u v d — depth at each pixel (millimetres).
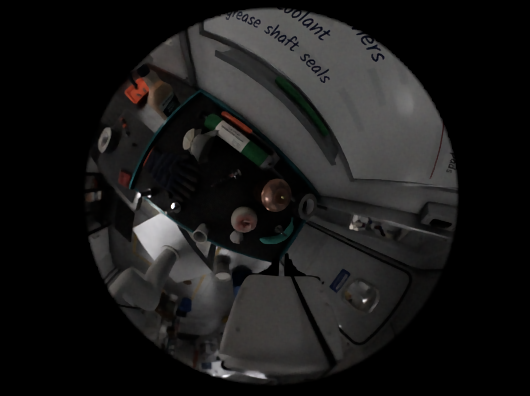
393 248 439
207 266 403
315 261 1127
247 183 327
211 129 215
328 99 99
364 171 171
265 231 386
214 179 277
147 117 139
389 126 61
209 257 510
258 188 283
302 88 103
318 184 405
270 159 288
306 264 1188
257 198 294
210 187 275
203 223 275
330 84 73
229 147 280
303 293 64
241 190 322
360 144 129
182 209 240
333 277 804
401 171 87
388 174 120
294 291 68
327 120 137
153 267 159
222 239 314
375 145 105
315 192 460
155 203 190
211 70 103
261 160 281
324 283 830
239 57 58
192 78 118
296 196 417
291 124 209
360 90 54
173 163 194
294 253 1485
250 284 80
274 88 91
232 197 312
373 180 164
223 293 1325
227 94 185
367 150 127
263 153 278
